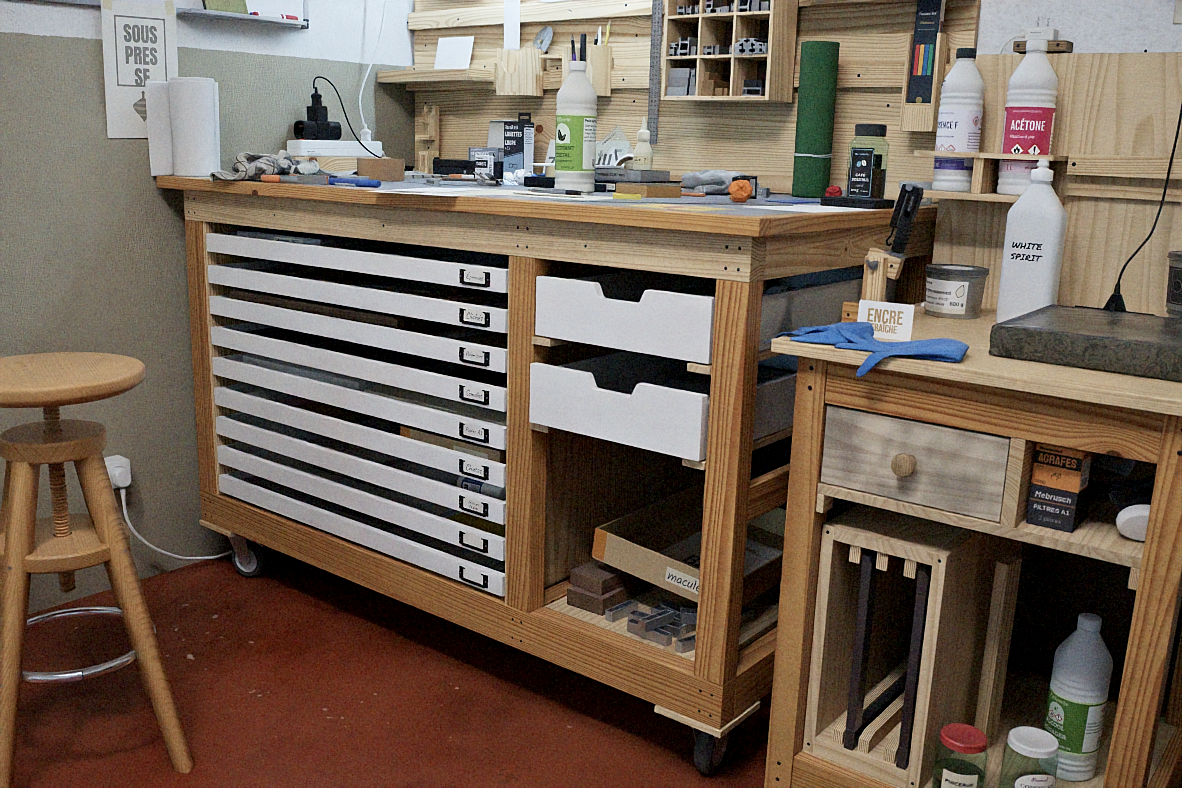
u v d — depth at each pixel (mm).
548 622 1999
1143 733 1400
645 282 2113
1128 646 1395
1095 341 1444
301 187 2186
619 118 2673
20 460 1718
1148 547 1360
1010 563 1704
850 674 1834
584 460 2183
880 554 1637
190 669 2240
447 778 1887
